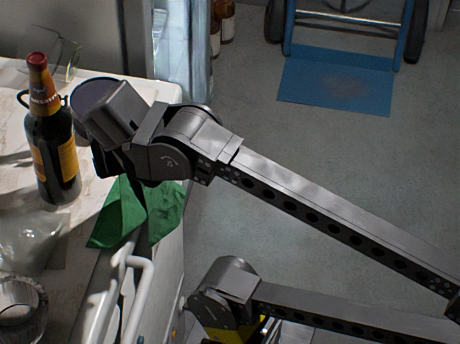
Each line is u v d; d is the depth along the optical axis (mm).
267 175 1001
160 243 1598
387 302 2260
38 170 1292
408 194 2491
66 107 1338
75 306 1236
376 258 994
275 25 2778
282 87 2754
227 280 1193
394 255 975
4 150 1421
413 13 2717
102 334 1236
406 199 2479
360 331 1128
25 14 1545
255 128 2646
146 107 1060
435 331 1059
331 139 2622
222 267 1213
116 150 1063
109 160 1169
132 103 1048
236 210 2445
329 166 2554
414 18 2707
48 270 1274
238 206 2454
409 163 2566
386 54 2867
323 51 2793
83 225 1327
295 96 2729
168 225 1398
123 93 1043
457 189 2505
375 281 2301
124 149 1035
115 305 1323
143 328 1570
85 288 1255
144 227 1440
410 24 2783
